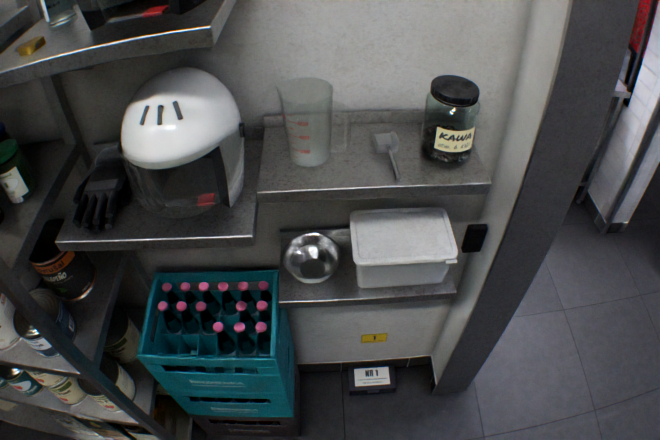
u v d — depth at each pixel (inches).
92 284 42.43
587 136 31.22
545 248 41.63
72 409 46.65
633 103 75.51
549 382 69.30
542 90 30.08
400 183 31.99
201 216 31.89
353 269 44.78
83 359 34.39
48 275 37.57
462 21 30.87
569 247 91.56
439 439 64.24
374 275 44.16
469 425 65.48
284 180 32.57
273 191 31.80
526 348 74.91
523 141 34.71
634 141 77.11
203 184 34.40
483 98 36.12
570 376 69.49
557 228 39.42
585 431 61.12
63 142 36.17
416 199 44.88
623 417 61.32
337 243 47.28
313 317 60.82
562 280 85.26
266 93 35.44
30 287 41.04
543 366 71.79
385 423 67.06
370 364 72.62
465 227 48.30
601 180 92.50
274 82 34.72
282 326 51.61
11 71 19.48
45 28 23.99
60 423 55.11
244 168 35.58
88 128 36.53
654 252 88.42
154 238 30.47
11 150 27.67
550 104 29.13
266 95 35.58
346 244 47.14
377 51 32.94
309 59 33.33
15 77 19.82
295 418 59.63
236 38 31.62
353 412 68.78
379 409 68.95
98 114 35.54
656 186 105.78
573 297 81.94
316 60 33.42
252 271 51.04
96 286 42.64
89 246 30.80
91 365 35.69
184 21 20.27
